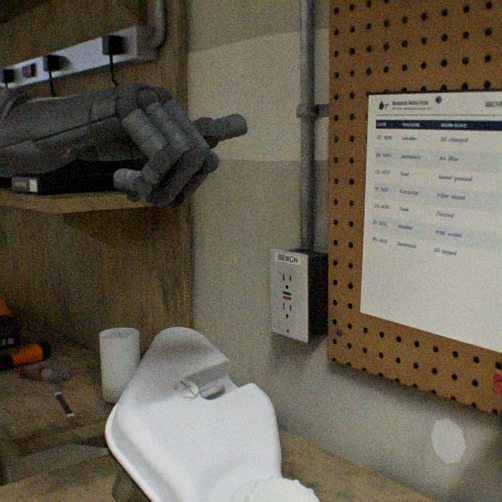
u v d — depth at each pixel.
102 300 1.365
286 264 0.860
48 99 0.414
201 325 1.119
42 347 1.339
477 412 0.710
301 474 0.833
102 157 0.450
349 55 0.767
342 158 0.794
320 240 0.873
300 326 0.852
